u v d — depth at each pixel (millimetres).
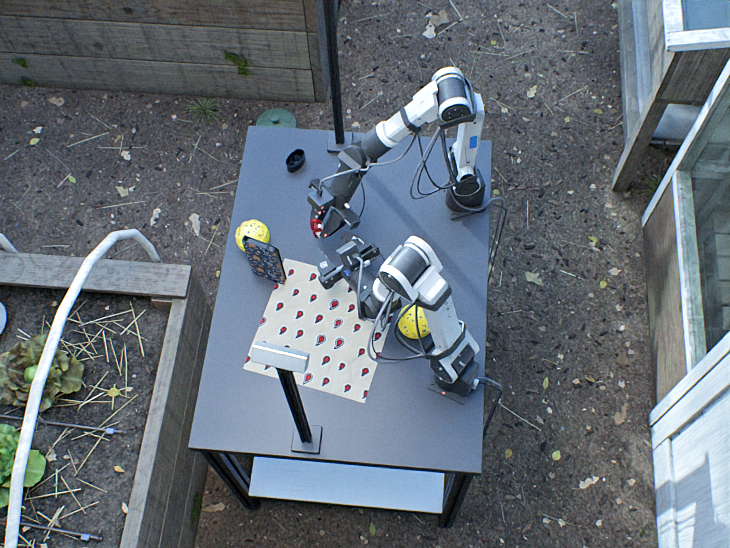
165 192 2907
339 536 2382
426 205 1983
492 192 2870
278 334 1848
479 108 1642
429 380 1792
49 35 2856
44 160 2980
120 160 2971
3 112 3079
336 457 1725
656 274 2600
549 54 3128
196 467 2330
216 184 2916
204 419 1768
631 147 2628
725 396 1952
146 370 2083
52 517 1933
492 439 2491
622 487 2420
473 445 1728
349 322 1856
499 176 2898
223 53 2853
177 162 2961
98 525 1925
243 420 1765
